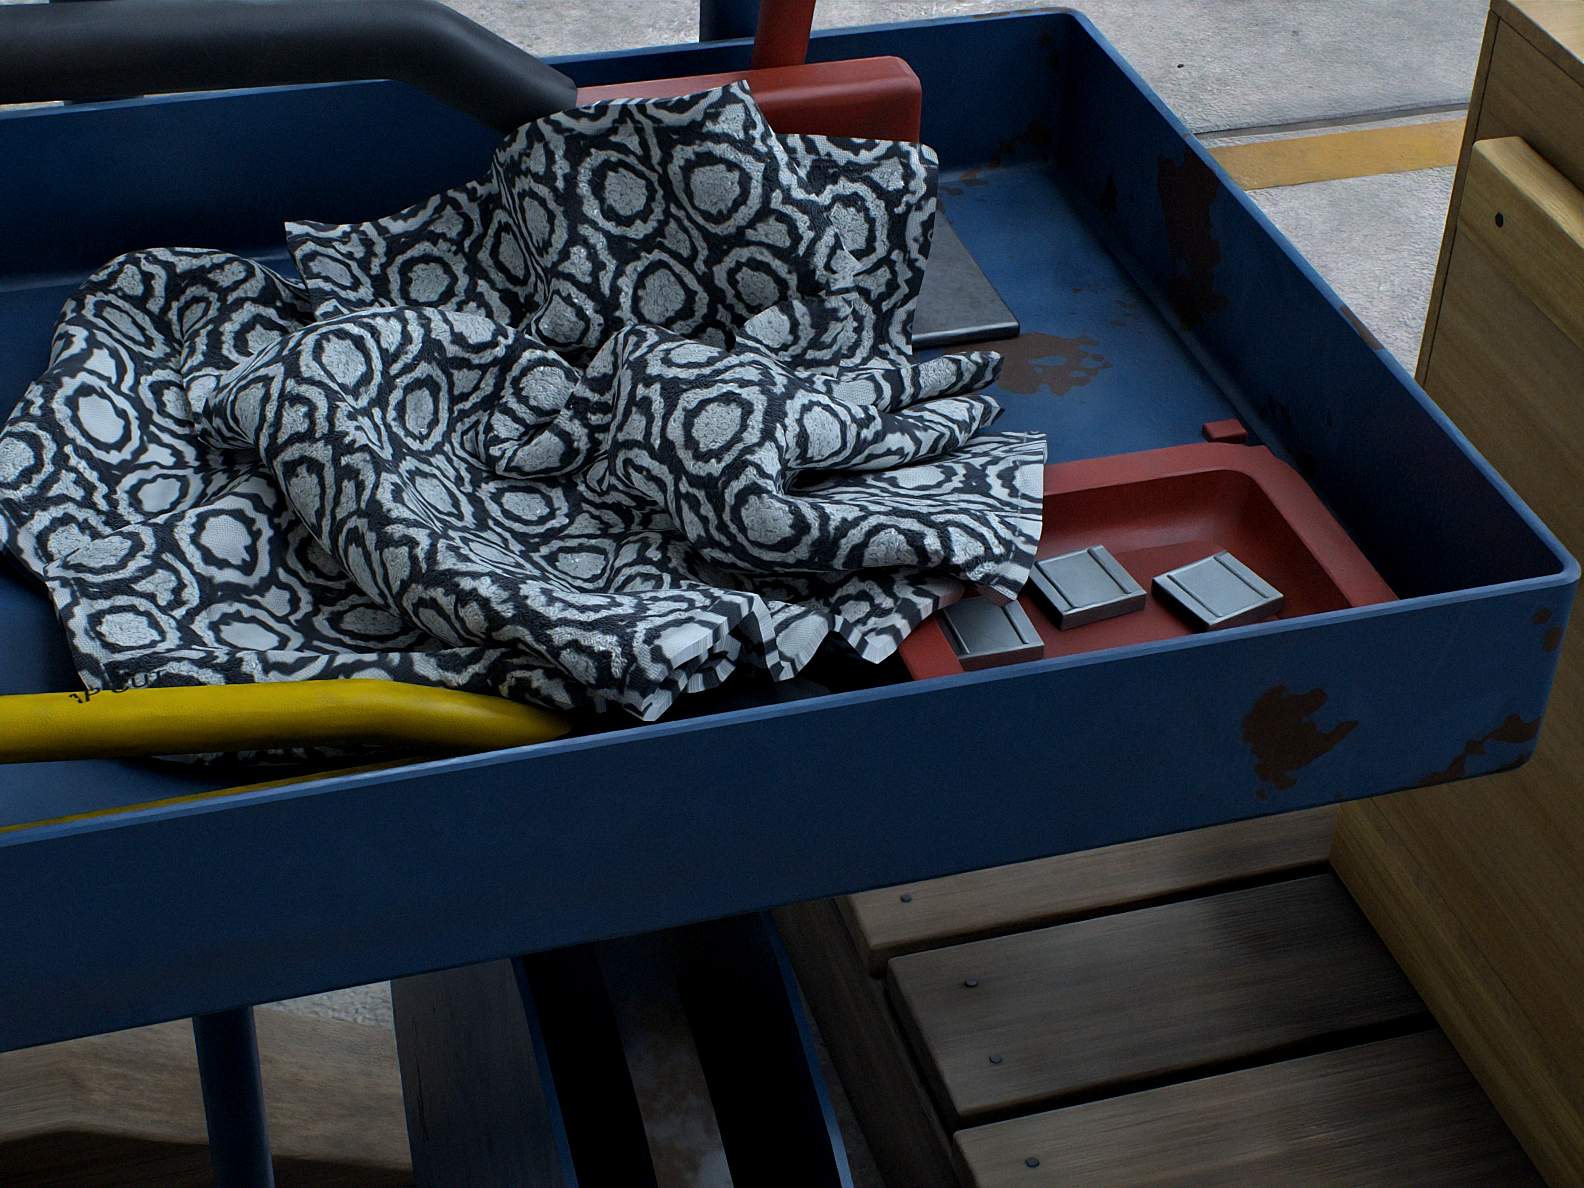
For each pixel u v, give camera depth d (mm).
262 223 828
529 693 616
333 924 572
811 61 852
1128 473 717
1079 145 879
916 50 861
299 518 696
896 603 659
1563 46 1018
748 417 667
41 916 547
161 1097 1260
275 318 774
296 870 560
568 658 603
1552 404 1062
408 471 699
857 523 655
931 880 1318
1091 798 618
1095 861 1333
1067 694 597
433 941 583
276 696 593
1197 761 622
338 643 666
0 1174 1222
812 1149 699
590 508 722
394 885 570
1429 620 617
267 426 679
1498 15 1058
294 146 816
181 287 776
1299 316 743
